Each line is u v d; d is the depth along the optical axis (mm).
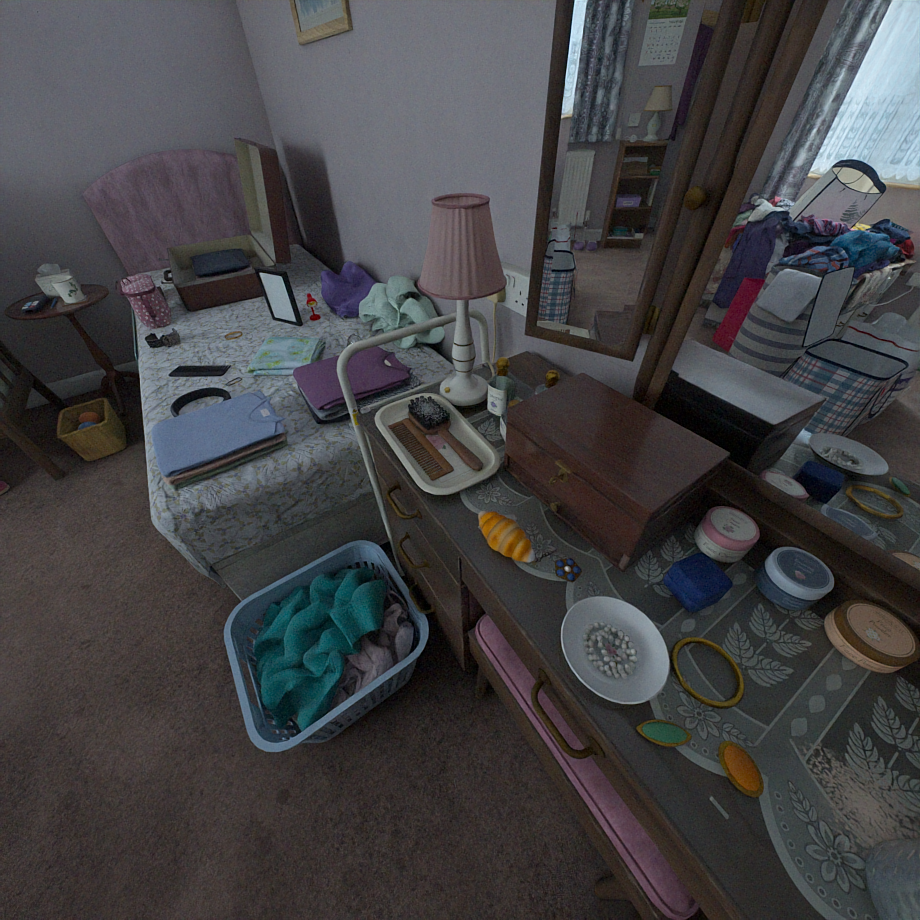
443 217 561
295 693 913
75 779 955
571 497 525
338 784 933
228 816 897
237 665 899
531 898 792
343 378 867
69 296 1739
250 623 1030
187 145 1907
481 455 669
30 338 1992
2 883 831
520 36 666
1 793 940
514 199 821
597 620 456
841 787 346
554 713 639
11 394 1649
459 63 802
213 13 1722
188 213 1998
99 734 1022
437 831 868
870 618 421
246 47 1831
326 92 1349
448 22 784
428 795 913
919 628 420
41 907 804
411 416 738
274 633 960
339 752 978
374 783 932
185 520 867
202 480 906
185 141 1896
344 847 854
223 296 1646
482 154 848
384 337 875
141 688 1099
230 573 1062
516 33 670
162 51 1705
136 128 1789
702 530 515
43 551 1447
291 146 1875
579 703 406
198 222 2034
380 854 845
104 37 1605
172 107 1812
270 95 1841
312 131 1587
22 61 1534
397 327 1363
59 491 1670
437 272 601
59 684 1113
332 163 1544
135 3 1599
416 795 914
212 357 1337
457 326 701
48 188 1748
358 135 1278
